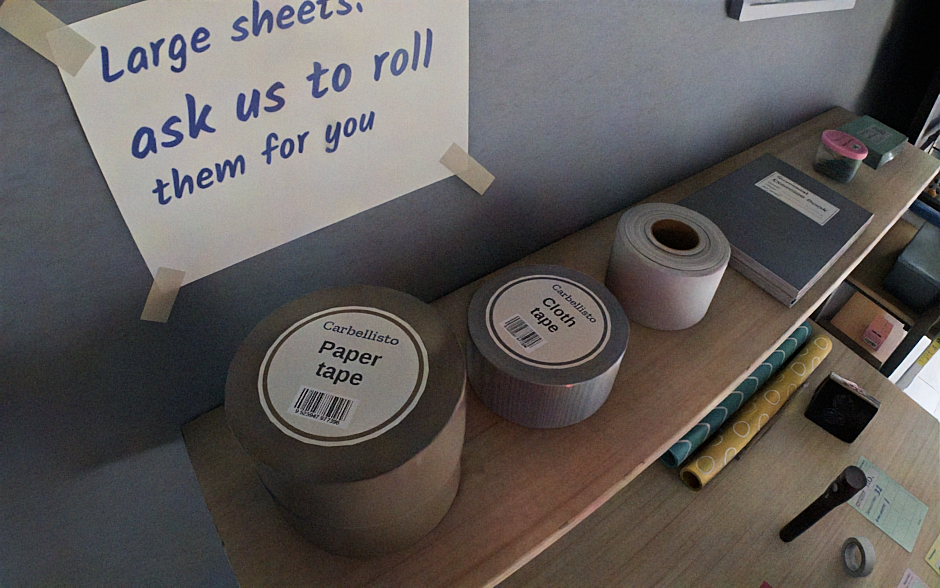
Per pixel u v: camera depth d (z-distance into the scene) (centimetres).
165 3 18.7
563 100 37.1
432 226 36.9
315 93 25.5
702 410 34.2
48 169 19.4
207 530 41.6
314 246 31.7
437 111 30.9
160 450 33.1
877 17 66.3
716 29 42.9
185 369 30.8
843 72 69.2
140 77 19.8
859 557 63.0
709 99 49.2
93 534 33.3
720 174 56.3
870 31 67.5
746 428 75.4
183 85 21.2
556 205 44.2
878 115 97.6
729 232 45.3
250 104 23.8
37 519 29.2
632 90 41.1
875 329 123.4
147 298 26.2
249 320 31.8
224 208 26.2
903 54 86.6
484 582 26.4
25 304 21.9
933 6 84.2
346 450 21.1
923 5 79.1
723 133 55.3
